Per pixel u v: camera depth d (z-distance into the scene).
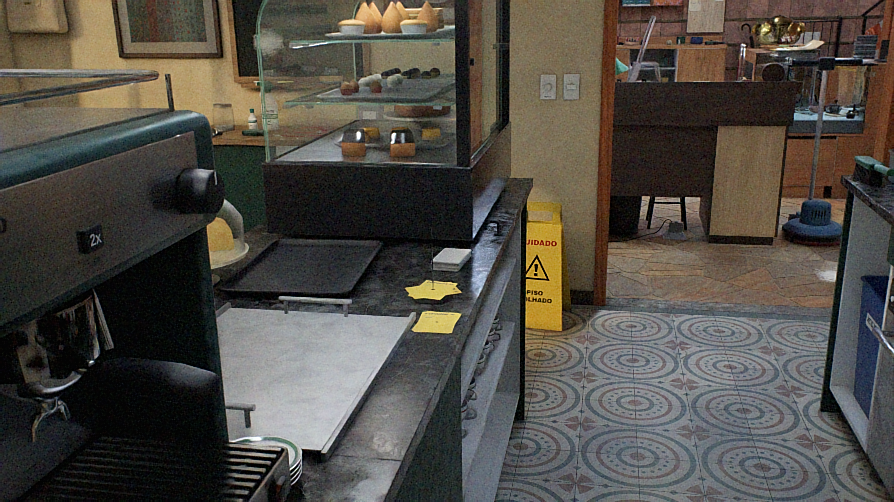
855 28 10.811
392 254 1.985
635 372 3.467
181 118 0.765
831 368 3.062
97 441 0.894
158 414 0.906
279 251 2.015
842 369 3.036
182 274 0.850
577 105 3.969
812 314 4.063
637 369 3.495
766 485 2.656
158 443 0.910
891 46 3.726
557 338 3.830
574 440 2.941
